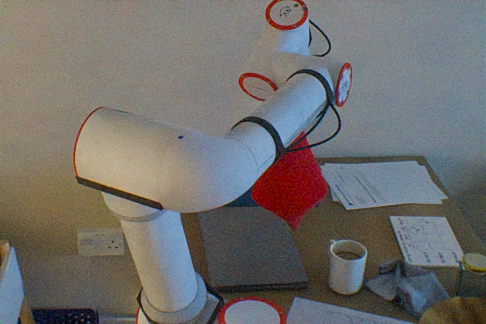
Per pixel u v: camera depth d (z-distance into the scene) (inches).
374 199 79.87
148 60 84.19
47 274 95.23
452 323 59.19
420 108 87.31
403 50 84.42
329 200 80.09
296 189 65.30
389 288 66.25
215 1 81.70
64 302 97.03
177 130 40.28
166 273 46.85
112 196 41.94
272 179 66.82
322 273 68.45
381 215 77.33
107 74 84.73
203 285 51.13
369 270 68.80
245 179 39.85
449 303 59.59
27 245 93.44
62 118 86.72
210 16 82.35
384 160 88.21
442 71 85.54
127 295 96.79
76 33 82.75
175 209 39.87
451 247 71.51
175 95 85.93
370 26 83.22
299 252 71.48
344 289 65.26
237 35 83.28
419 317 62.61
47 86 85.12
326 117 87.46
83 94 85.61
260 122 42.80
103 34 82.87
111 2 81.47
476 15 82.98
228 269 67.57
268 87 52.65
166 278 47.16
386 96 86.60
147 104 86.28
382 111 87.34
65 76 84.70
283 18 54.35
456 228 74.98
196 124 87.42
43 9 81.58
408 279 65.17
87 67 84.34
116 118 41.70
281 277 66.46
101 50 83.59
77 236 91.80
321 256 70.86
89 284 93.92
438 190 81.48
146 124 40.96
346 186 82.39
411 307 63.45
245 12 82.26
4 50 83.31
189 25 82.70
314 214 77.59
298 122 45.33
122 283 96.02
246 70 52.88
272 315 49.98
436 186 82.27
